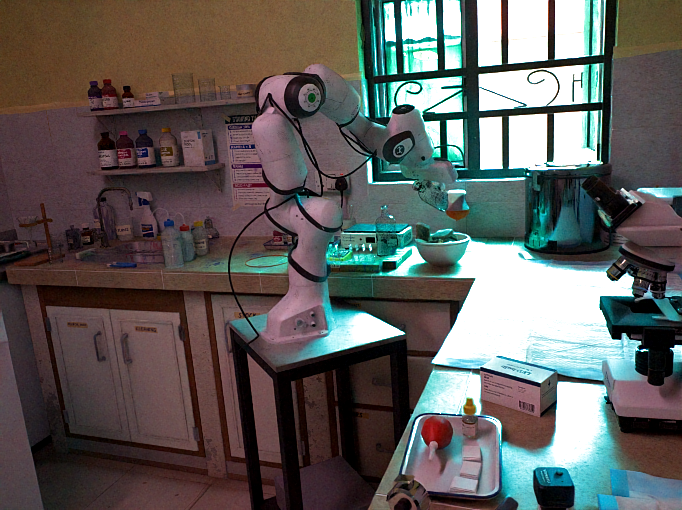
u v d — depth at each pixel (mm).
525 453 887
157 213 2861
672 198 1641
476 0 2235
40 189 3068
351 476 1930
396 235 2203
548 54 2201
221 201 2726
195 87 2643
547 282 1673
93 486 2414
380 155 1794
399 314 1969
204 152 2572
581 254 1982
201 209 2772
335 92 1586
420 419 976
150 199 2767
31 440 2635
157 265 2271
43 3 2802
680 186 2091
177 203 2809
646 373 941
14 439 1768
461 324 1420
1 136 3070
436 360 1223
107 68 2770
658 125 2068
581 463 852
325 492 1858
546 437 924
